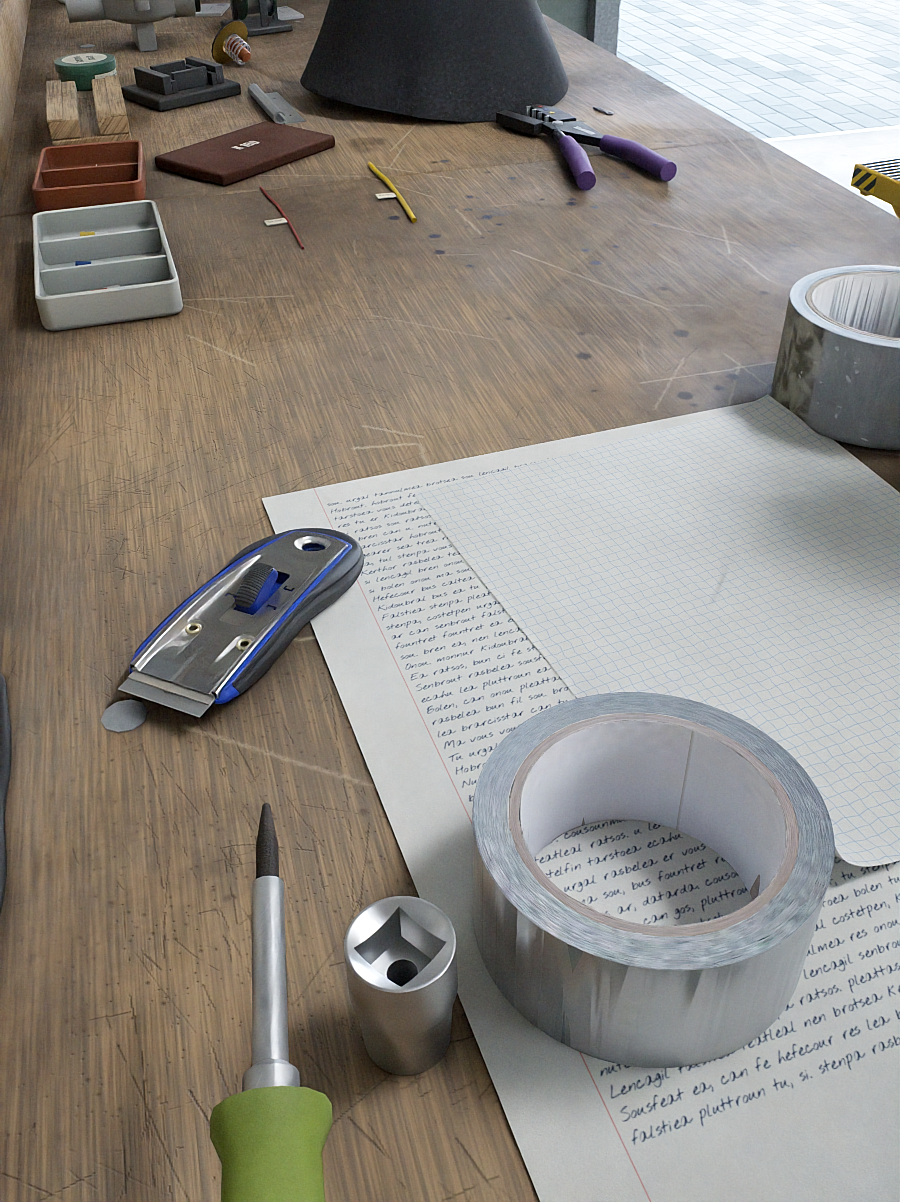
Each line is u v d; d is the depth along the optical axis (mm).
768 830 335
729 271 770
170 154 971
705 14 5869
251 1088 245
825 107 4400
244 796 395
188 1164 293
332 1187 288
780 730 414
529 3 1086
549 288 751
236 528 529
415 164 973
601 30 3433
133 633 469
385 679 441
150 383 650
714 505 535
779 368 606
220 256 808
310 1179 231
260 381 650
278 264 794
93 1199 287
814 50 5177
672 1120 300
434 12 1036
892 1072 309
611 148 972
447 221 858
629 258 792
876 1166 289
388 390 638
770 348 673
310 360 671
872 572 491
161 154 972
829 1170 288
